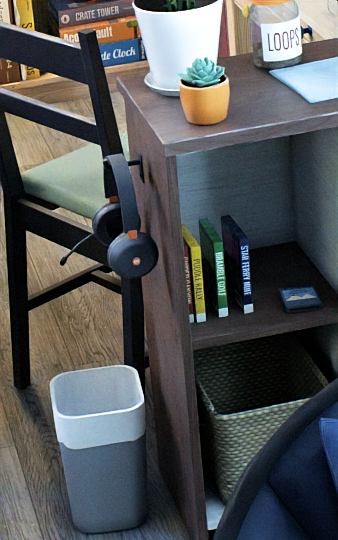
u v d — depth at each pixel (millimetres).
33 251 4238
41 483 3223
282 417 2868
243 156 3032
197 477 2869
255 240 3088
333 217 2836
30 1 5162
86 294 3970
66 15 5238
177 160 3012
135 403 3100
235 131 2632
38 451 3334
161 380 3038
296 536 2025
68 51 3043
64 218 3336
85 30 2990
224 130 2637
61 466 3271
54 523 3090
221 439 2872
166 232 2766
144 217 2951
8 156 3417
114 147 3067
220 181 3039
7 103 3311
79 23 5254
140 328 3202
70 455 2981
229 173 3037
